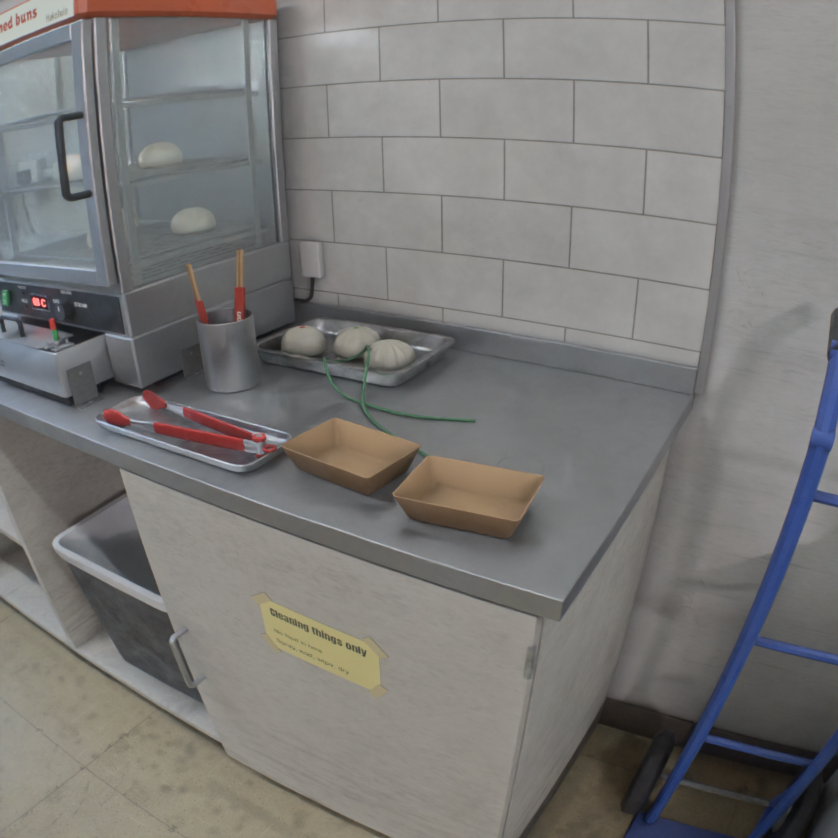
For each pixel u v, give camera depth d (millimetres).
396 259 1117
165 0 772
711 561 1085
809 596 1014
